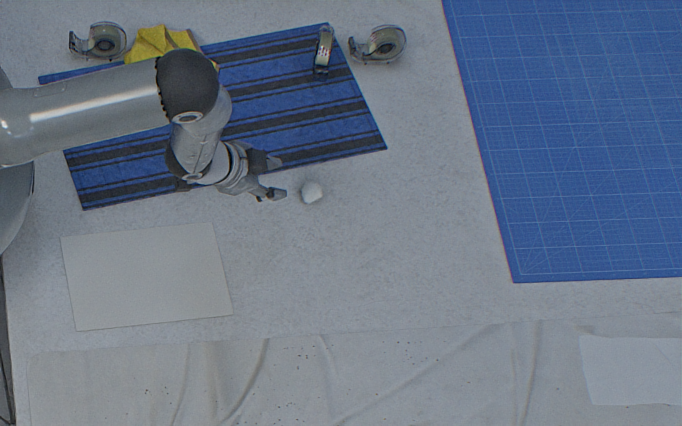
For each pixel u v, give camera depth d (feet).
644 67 9.251
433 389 8.121
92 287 8.388
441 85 9.159
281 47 9.261
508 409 8.072
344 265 8.503
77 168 8.777
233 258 8.509
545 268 8.511
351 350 8.229
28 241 8.535
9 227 7.843
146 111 6.842
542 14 9.444
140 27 9.332
